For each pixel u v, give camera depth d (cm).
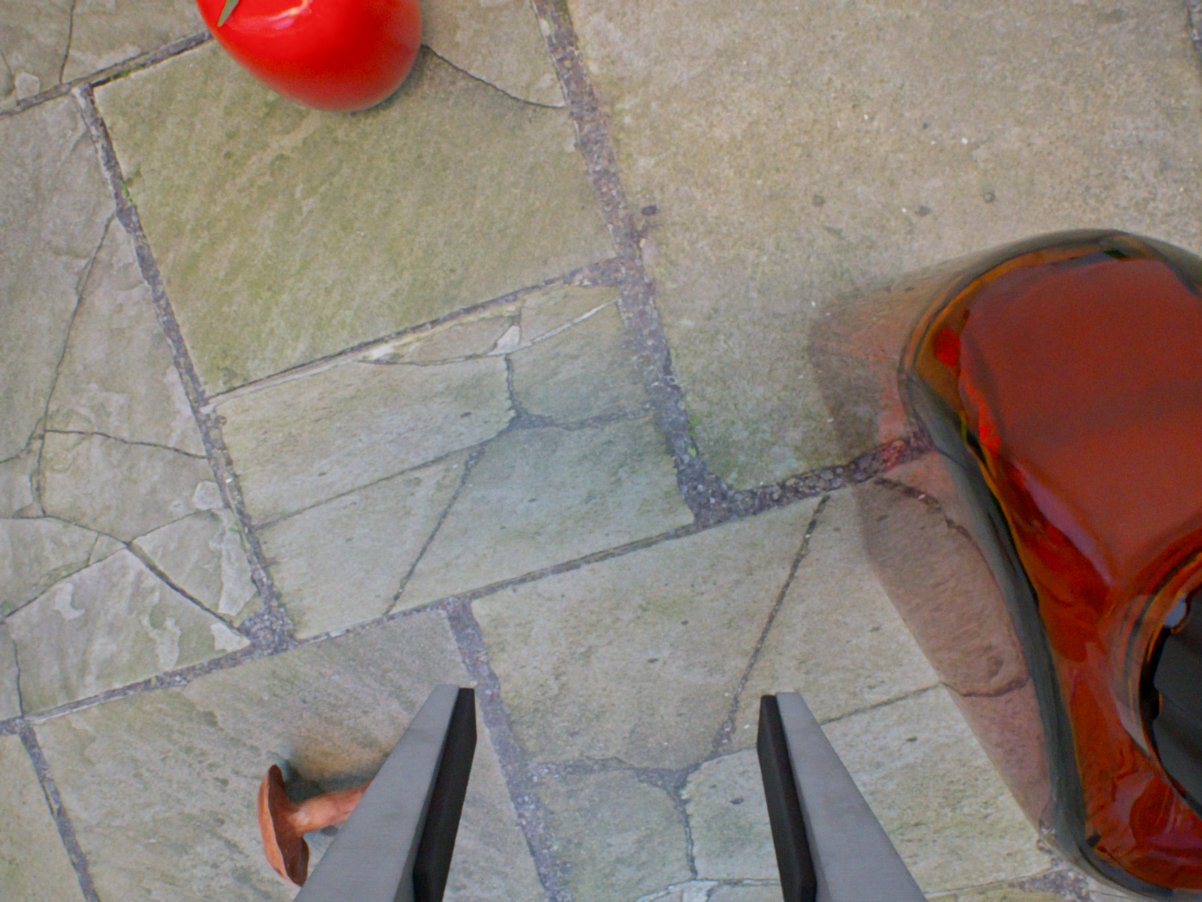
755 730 29.5
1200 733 7.9
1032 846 28.9
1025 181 26.4
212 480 30.5
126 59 29.0
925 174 26.7
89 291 30.1
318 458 30.0
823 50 26.5
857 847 10.1
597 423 28.7
